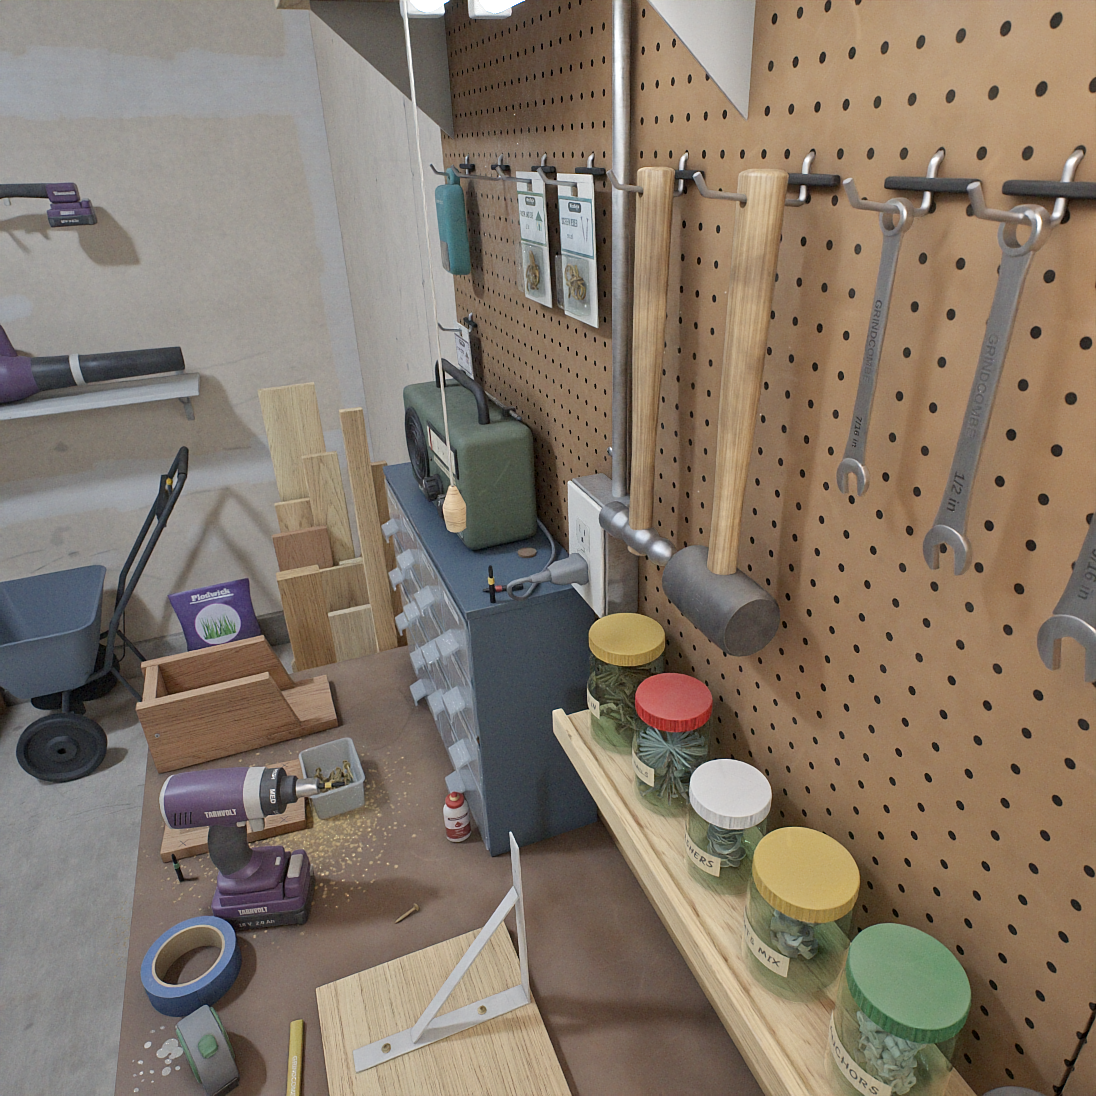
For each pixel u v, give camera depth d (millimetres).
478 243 1160
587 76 740
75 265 2468
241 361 2762
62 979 1944
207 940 1004
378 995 921
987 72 369
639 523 722
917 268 429
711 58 511
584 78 746
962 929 497
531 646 986
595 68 722
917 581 474
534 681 1012
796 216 510
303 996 943
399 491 1260
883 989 464
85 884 2197
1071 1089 441
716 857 634
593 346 849
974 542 429
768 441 587
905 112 416
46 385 2420
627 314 744
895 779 528
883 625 509
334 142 2444
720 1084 839
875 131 437
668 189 602
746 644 578
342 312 2819
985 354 369
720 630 566
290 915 1020
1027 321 375
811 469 546
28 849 2316
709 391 649
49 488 2703
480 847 1134
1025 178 362
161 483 2593
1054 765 409
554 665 1013
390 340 2205
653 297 635
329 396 2924
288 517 2112
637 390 674
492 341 1192
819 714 595
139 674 3065
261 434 2890
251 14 2372
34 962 1988
